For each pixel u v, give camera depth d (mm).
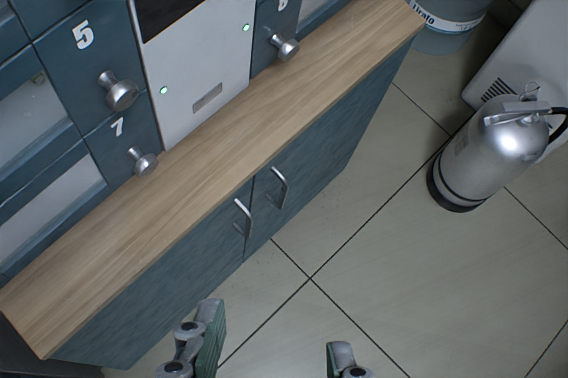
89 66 481
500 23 1821
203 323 262
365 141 1625
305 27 802
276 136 789
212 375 243
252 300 1448
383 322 1464
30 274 693
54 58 436
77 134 551
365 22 867
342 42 850
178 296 1063
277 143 786
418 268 1521
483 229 1578
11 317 673
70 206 680
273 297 1457
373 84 957
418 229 1557
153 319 1046
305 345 1426
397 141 1636
